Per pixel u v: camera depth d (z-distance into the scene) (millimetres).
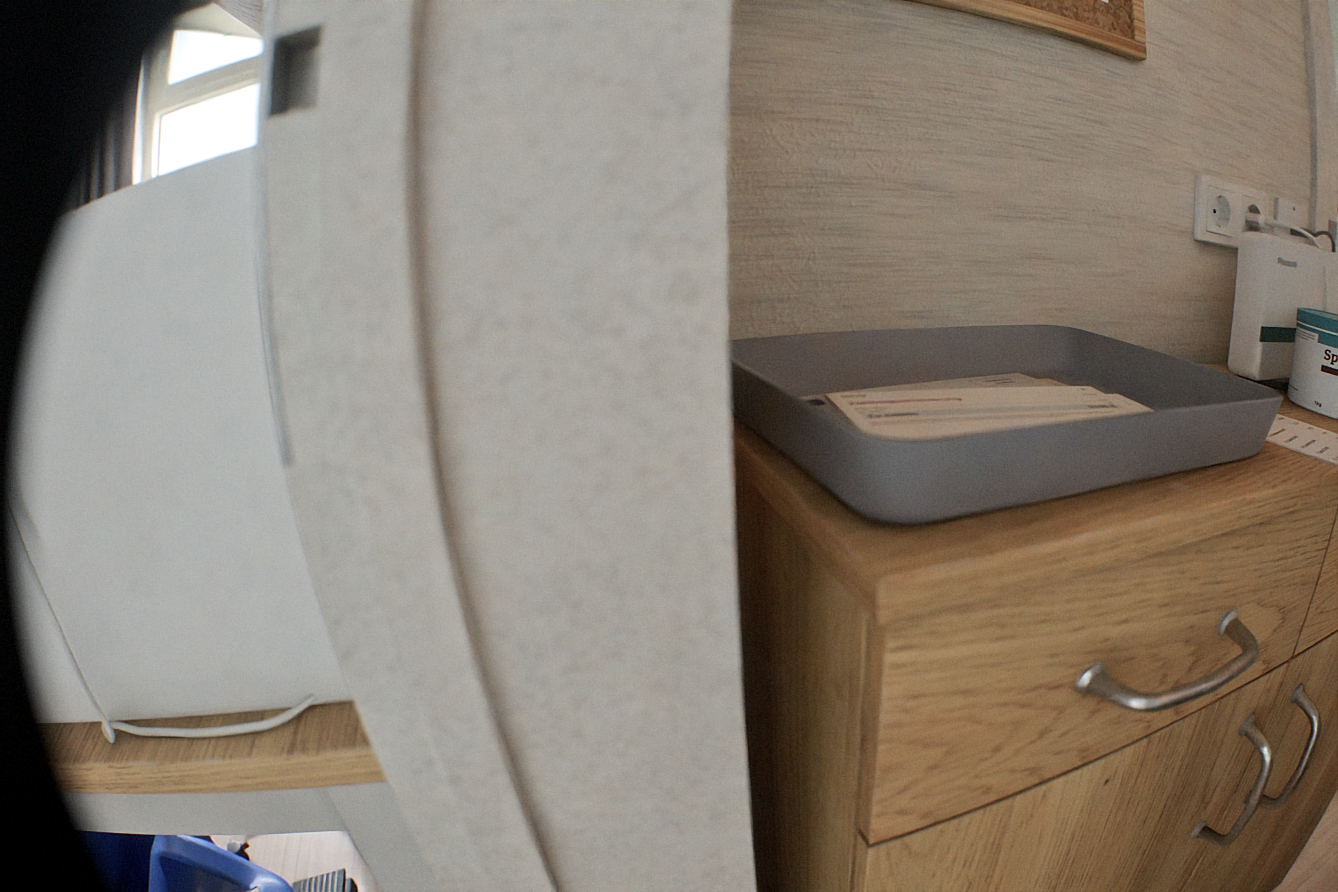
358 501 185
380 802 360
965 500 325
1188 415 366
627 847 286
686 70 187
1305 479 394
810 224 541
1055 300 652
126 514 247
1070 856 456
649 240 204
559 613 236
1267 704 506
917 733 336
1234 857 650
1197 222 681
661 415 226
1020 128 572
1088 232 639
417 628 206
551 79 173
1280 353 632
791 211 531
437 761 224
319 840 998
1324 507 430
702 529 245
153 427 243
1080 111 586
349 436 177
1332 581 481
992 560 301
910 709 327
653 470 231
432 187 172
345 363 170
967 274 608
